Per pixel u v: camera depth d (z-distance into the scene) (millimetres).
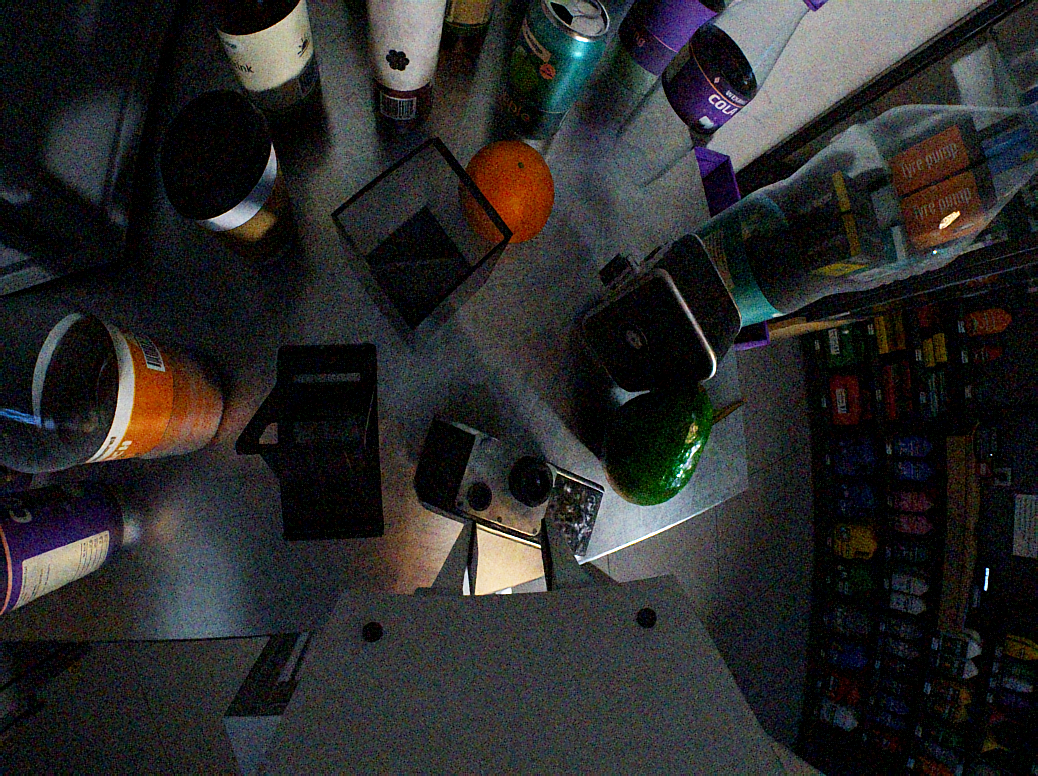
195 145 122
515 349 282
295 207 231
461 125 282
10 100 65
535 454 280
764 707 1528
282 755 51
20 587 73
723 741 56
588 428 298
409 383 253
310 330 231
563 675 79
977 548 1007
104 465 162
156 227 188
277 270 224
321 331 233
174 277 194
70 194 116
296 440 222
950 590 933
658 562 1318
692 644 83
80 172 122
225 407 204
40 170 91
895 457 1318
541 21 196
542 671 80
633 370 272
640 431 232
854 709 1370
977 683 879
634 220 334
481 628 93
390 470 243
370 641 85
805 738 1600
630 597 103
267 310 220
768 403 1626
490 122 291
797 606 1655
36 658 198
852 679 1393
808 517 1720
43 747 420
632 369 272
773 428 1629
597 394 303
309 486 198
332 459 178
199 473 193
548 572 148
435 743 61
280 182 172
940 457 1245
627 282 219
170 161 117
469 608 101
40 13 68
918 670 1055
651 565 1305
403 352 253
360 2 256
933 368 1227
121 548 161
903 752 1013
